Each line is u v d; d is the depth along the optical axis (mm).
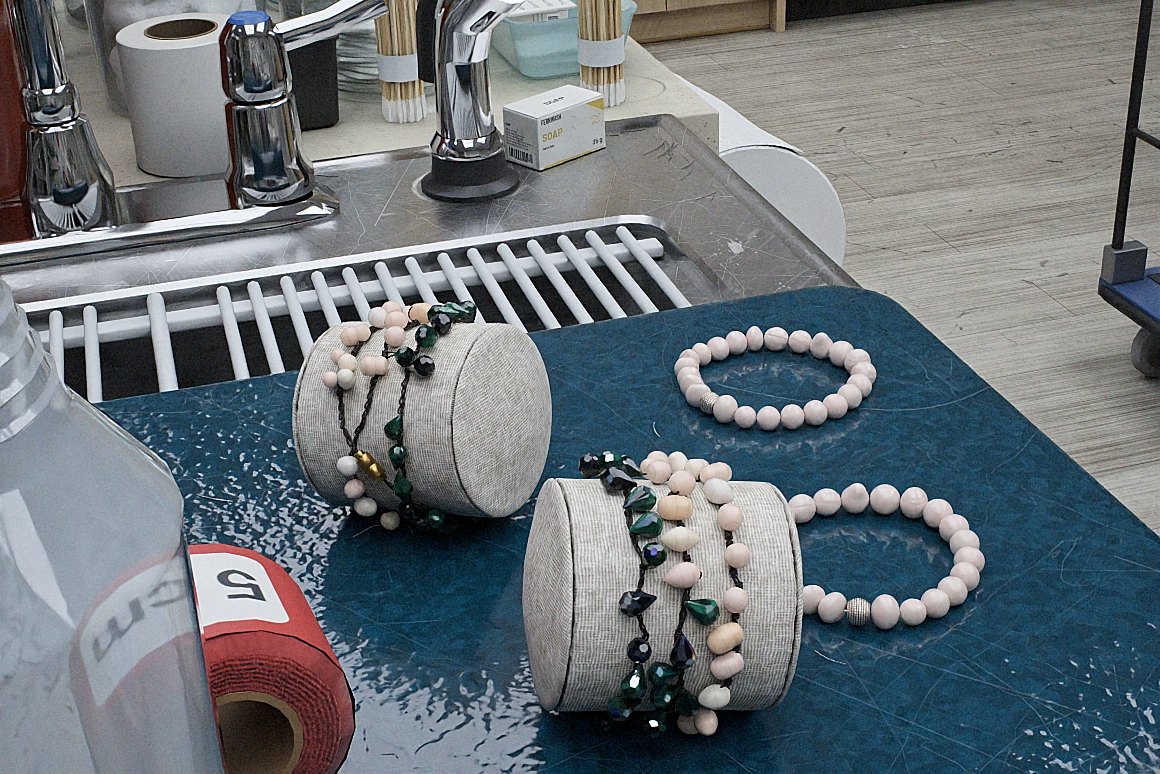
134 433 609
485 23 838
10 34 874
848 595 501
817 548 524
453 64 857
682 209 859
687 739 446
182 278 806
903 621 484
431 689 469
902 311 675
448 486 507
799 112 3784
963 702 455
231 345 743
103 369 797
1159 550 516
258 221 849
